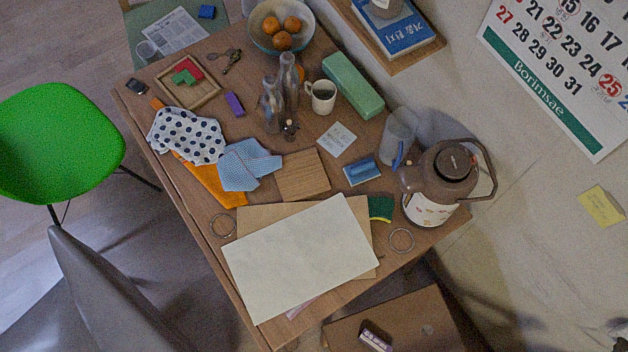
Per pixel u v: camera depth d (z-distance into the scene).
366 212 1.490
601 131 0.963
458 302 2.098
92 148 1.883
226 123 1.625
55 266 2.165
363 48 1.655
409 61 1.218
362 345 1.660
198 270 2.178
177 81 1.654
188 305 2.121
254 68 1.707
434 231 1.510
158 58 1.988
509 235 1.470
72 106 1.949
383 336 1.673
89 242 2.209
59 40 2.600
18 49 2.572
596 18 0.846
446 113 1.422
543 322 1.564
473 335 2.111
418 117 1.576
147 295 2.132
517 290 1.603
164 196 2.299
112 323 1.406
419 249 1.488
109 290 1.421
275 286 1.429
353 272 1.451
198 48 1.730
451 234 1.815
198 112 1.637
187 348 1.496
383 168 1.582
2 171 1.791
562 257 1.298
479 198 1.274
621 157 0.962
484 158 1.335
